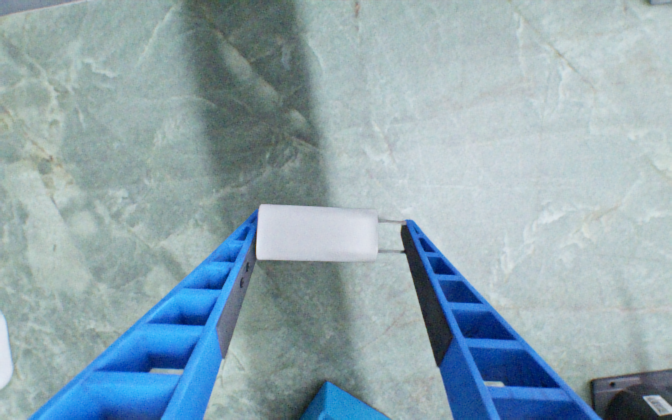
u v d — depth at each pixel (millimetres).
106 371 70
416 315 265
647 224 253
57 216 260
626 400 257
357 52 242
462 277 106
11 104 251
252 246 113
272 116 249
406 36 240
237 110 248
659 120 244
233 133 250
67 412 62
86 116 251
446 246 258
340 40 241
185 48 244
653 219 253
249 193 256
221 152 252
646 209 252
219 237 260
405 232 135
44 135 253
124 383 64
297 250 113
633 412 247
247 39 242
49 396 278
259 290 265
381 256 260
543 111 245
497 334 90
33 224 261
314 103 247
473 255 258
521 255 258
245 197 256
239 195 256
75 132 252
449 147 249
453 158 250
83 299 268
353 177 253
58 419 61
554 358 267
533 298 262
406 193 254
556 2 236
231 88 247
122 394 67
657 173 249
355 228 117
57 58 246
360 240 117
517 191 252
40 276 266
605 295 260
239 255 106
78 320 270
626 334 264
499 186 252
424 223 256
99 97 249
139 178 256
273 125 249
